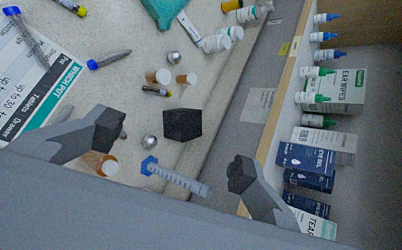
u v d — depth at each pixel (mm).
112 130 88
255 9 829
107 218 50
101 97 454
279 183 406
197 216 62
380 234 351
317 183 382
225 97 738
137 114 534
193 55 690
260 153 339
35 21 348
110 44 458
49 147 66
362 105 410
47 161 62
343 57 600
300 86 471
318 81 484
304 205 403
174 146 659
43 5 354
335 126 499
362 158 431
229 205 528
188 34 660
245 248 60
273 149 350
